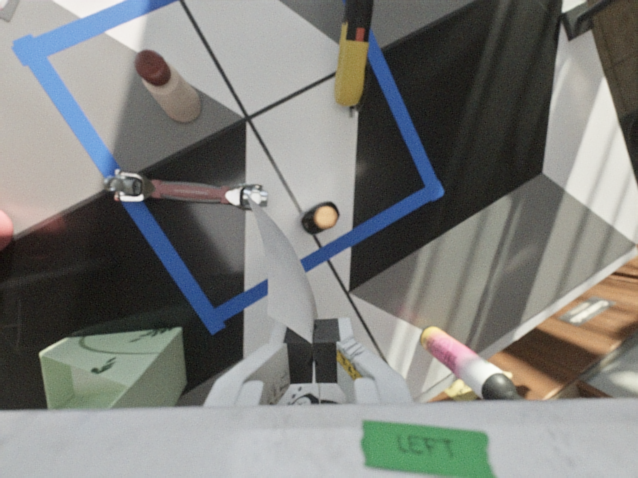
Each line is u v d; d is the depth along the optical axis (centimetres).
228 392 6.3
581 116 55.1
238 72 42.2
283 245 14.6
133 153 40.7
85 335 42.1
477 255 54.0
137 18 39.0
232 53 41.8
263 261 46.1
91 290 41.6
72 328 41.7
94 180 40.1
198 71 41.2
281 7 42.4
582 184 57.0
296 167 45.5
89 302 41.7
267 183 44.9
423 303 52.8
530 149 53.7
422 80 48.0
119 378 30.3
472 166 51.7
